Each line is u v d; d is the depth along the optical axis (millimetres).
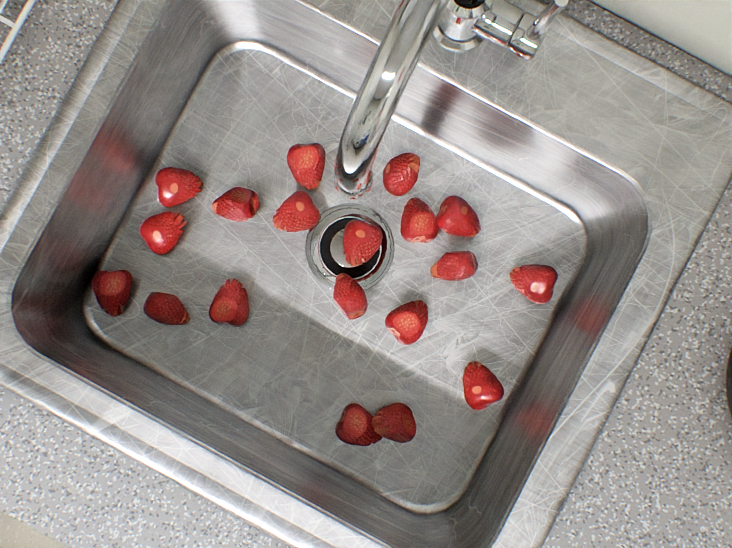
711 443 874
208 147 1060
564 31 892
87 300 1048
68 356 919
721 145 888
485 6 814
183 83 1025
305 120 1062
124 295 1026
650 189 885
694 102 889
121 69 890
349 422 1014
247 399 1044
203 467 869
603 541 869
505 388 1046
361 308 1017
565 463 870
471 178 1059
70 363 899
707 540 869
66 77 892
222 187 1057
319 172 1035
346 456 1041
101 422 870
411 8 532
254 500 867
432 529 981
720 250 885
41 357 876
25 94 890
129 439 869
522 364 1047
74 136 886
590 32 892
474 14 815
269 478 875
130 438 869
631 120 889
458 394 1045
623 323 878
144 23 892
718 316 881
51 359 878
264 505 867
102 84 889
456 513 1006
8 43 869
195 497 870
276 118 1062
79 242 975
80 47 893
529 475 870
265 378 1045
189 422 917
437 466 1041
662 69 890
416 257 1054
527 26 825
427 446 1042
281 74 1065
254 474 870
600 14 897
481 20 829
